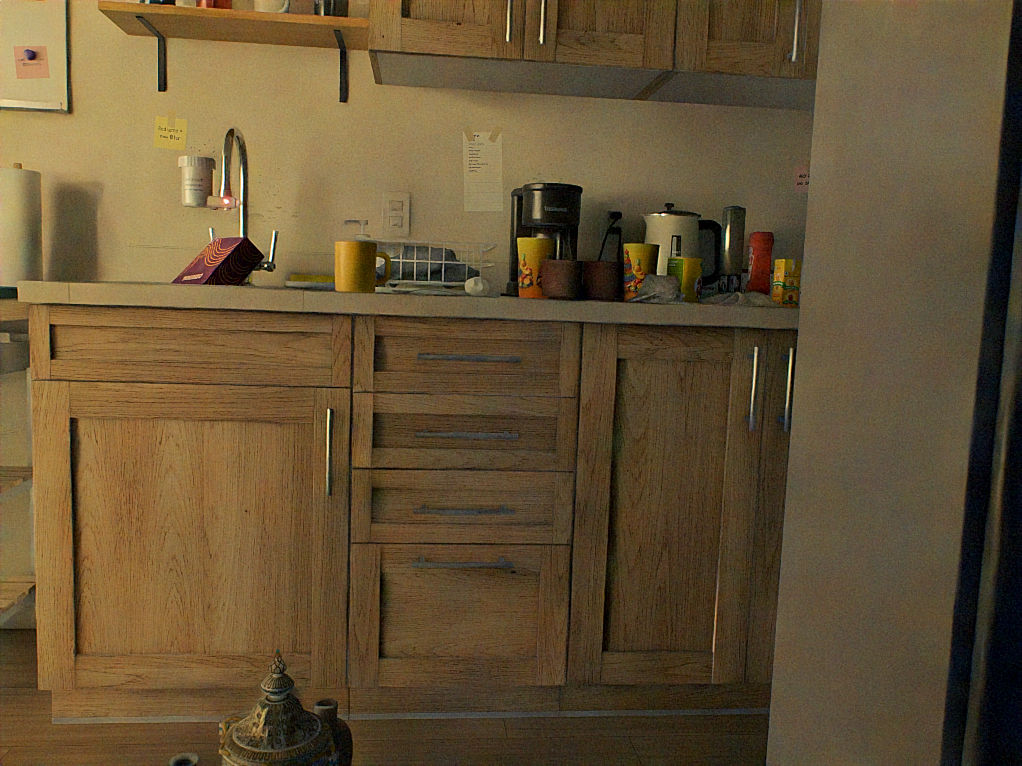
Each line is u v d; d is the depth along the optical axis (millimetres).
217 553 1709
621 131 2263
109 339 1643
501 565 1717
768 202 2324
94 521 1678
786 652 349
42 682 1696
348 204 2215
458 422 1728
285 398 1680
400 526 1732
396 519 1738
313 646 1742
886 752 274
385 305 1642
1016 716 238
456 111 2215
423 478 1726
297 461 1704
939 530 249
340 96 2177
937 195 254
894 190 278
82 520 1676
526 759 1703
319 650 1744
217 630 1727
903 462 269
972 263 237
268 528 1714
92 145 2137
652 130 2271
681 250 2072
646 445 1772
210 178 1877
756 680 1847
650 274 1825
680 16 1928
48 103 2070
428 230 2242
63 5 2084
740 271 1960
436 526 1739
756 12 1952
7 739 1705
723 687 1912
